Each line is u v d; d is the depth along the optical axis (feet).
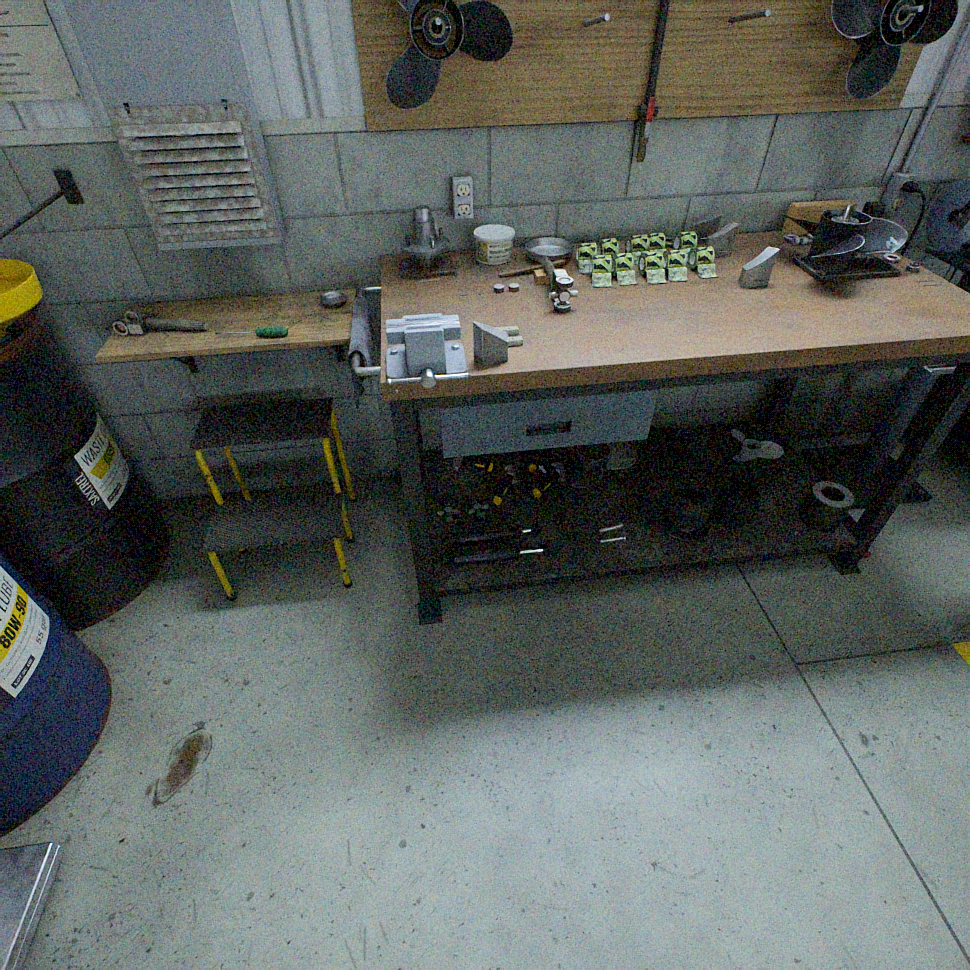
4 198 4.826
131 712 5.201
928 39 4.656
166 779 4.768
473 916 4.057
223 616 5.956
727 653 5.564
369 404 6.700
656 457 7.056
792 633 5.719
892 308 4.540
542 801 4.606
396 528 6.851
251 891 4.184
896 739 4.933
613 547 5.986
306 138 4.814
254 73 4.490
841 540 6.017
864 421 7.957
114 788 4.721
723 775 4.735
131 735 5.045
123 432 6.525
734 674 5.400
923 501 7.073
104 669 5.458
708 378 4.257
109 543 5.674
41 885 4.056
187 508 7.148
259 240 5.015
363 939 3.970
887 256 5.260
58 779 4.671
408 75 4.332
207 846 4.401
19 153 4.627
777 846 4.352
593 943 3.937
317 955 3.909
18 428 4.617
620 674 5.415
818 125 5.268
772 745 4.909
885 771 4.741
